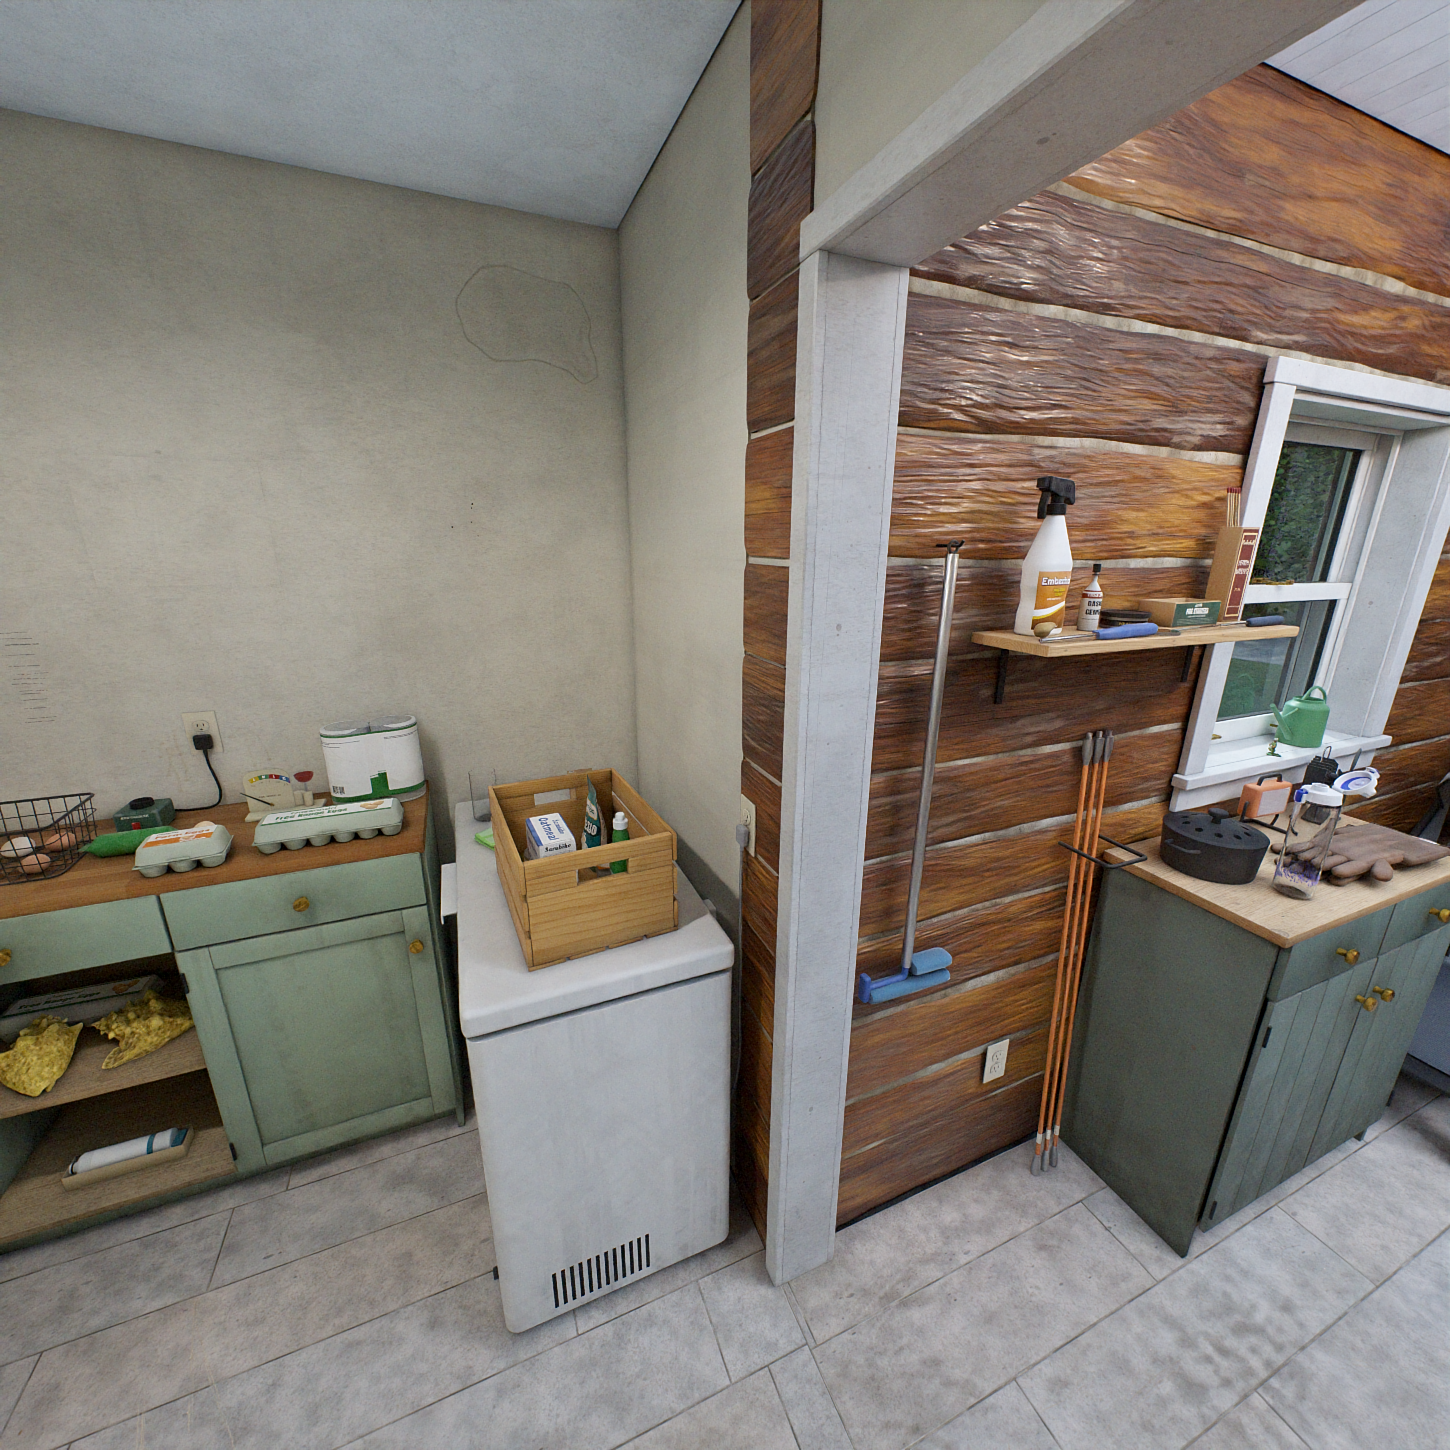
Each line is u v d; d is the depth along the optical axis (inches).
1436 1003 71.94
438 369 65.59
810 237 33.86
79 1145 64.67
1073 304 43.65
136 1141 62.66
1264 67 44.30
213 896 54.75
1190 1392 49.64
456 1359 51.23
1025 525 47.07
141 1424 47.31
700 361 51.80
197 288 56.91
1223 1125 54.32
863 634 41.25
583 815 62.09
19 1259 57.98
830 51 32.19
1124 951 60.95
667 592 66.36
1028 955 61.35
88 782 63.35
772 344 40.27
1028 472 45.87
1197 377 49.80
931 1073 60.98
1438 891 57.34
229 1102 59.94
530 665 77.29
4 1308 54.31
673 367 57.66
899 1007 56.59
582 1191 50.12
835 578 39.31
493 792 56.25
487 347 66.76
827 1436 47.01
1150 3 18.13
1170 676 58.69
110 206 53.49
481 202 63.24
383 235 60.99
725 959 49.52
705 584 56.09
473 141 53.51
